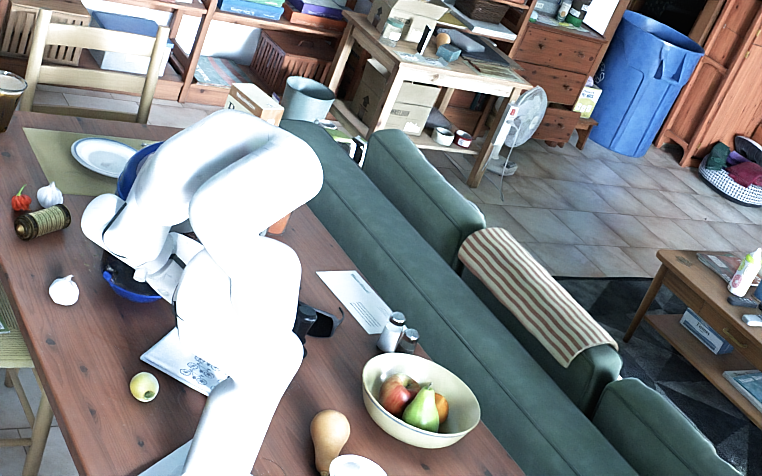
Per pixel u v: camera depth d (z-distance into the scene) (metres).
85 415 1.599
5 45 4.085
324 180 2.651
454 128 5.305
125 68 4.491
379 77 4.769
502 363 2.180
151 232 1.479
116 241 1.476
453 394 1.993
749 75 6.890
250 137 1.295
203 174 1.269
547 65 5.880
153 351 1.781
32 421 2.283
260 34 5.091
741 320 3.938
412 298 2.346
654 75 6.481
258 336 1.326
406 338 2.052
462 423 1.943
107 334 1.797
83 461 1.514
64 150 2.287
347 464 1.649
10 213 1.991
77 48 4.264
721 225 6.309
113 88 2.835
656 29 6.959
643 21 6.934
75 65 4.299
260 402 1.426
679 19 9.664
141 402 1.681
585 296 4.609
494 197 5.206
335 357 2.030
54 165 2.213
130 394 1.687
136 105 4.456
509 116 5.015
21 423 2.566
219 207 1.174
